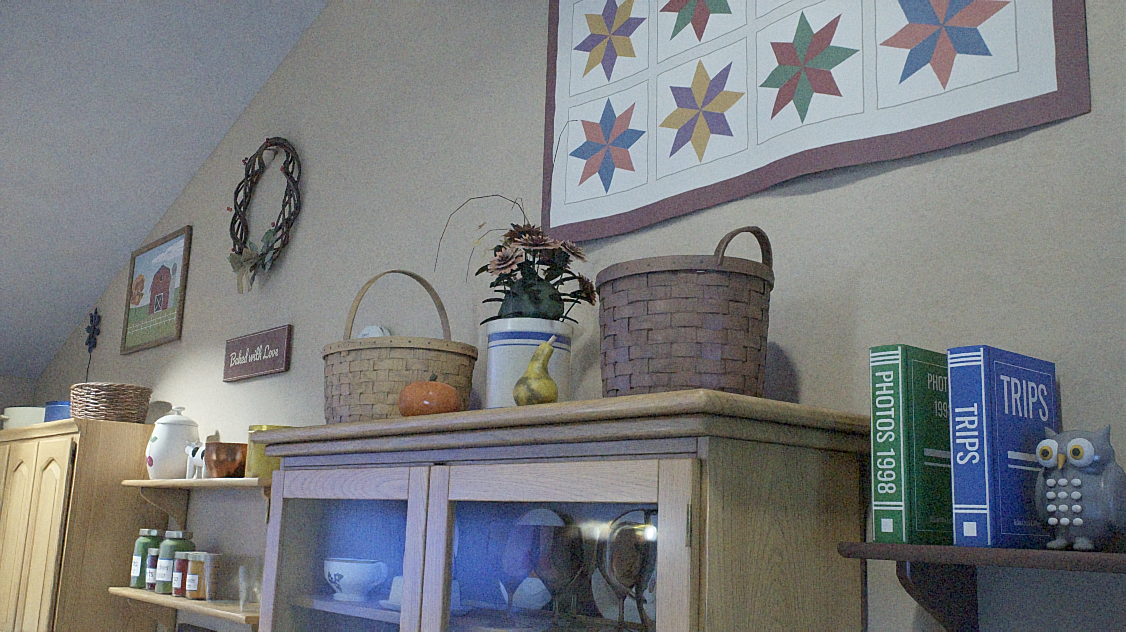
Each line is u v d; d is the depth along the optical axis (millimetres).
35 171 3594
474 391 2252
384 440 1807
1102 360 1272
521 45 2318
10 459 3808
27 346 4664
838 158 1582
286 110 3233
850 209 1585
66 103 3321
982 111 1428
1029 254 1362
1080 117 1338
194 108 3447
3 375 4864
